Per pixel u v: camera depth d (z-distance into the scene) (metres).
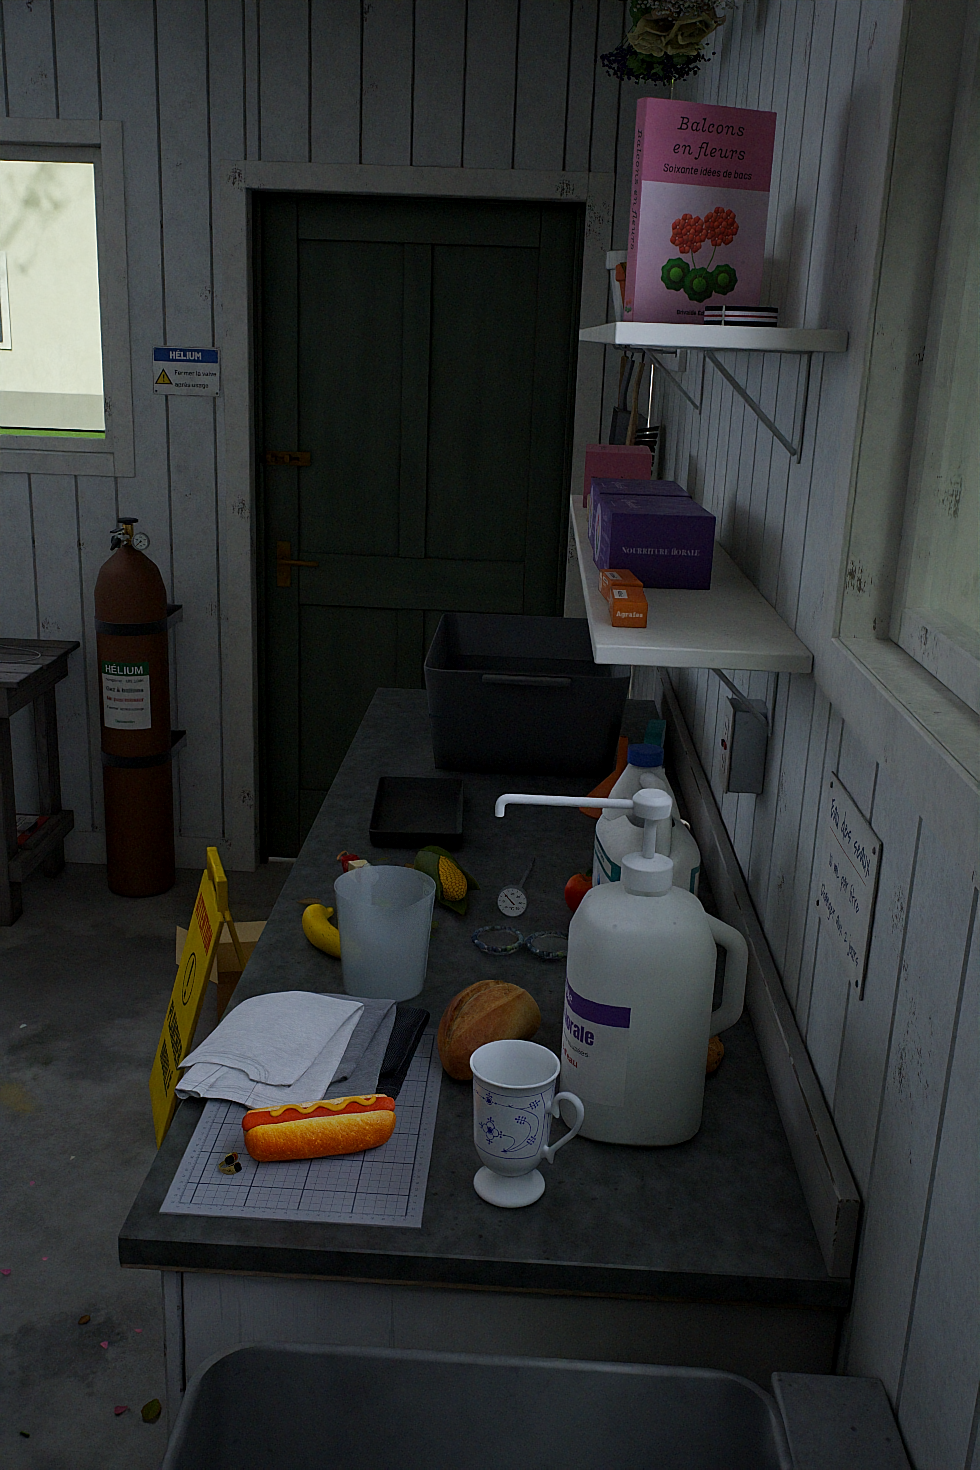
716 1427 1.058
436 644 2.667
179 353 3.820
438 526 4.041
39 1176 2.713
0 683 3.584
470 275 3.832
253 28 3.575
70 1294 2.388
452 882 1.862
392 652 4.159
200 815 4.226
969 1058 0.903
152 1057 3.168
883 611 1.334
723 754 1.751
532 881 1.989
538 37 3.550
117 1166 2.754
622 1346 1.216
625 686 2.402
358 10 3.551
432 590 4.086
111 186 3.698
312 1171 1.281
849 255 1.377
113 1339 2.286
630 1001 1.290
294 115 3.631
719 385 2.337
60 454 3.913
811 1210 1.241
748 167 1.506
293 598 4.112
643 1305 1.202
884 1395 1.037
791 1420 1.009
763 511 1.824
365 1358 1.059
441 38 3.561
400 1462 1.079
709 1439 1.061
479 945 1.748
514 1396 1.061
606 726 2.424
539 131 3.615
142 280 3.772
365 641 4.153
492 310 3.856
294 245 3.819
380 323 3.881
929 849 1.013
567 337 3.857
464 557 4.064
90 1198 2.651
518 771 2.468
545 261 3.801
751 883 1.779
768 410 1.822
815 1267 1.178
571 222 3.768
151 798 3.960
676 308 1.518
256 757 4.201
